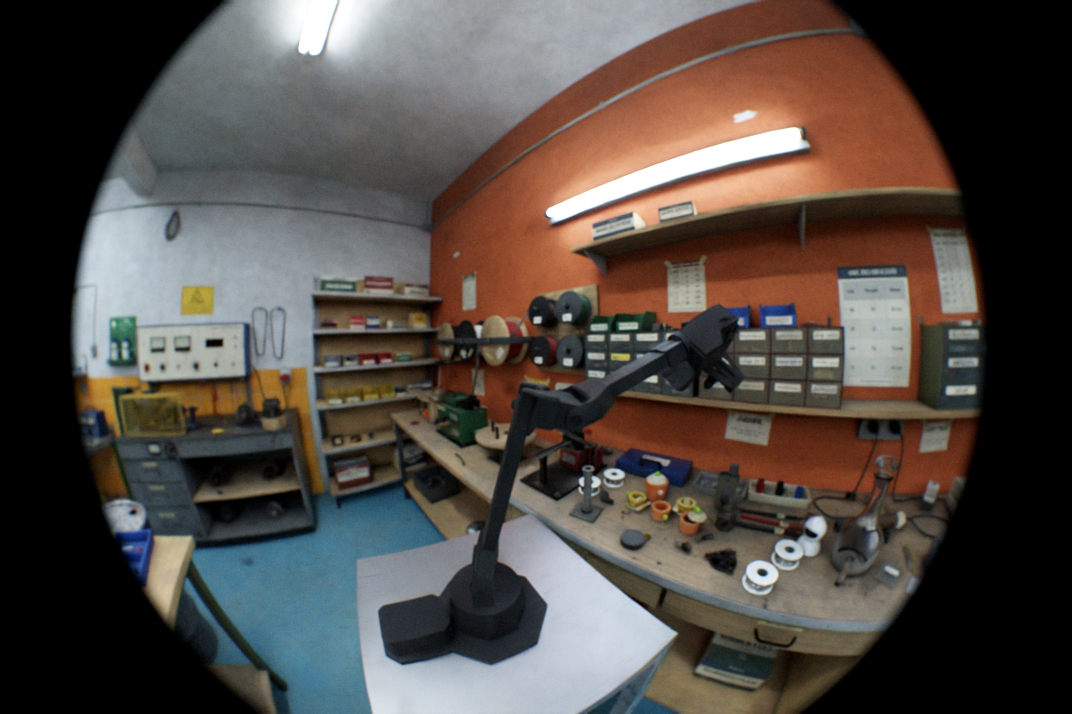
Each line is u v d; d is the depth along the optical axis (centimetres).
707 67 68.7
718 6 49.4
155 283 90.1
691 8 56.6
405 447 227.0
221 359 128.9
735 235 77.2
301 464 152.2
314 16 46.0
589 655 25.6
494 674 22.6
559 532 65.4
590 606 35.9
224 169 121.1
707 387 47.9
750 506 58.3
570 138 128.8
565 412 31.2
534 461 123.3
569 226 133.8
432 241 269.0
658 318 102.0
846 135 37.8
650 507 69.3
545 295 145.0
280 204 166.7
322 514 160.8
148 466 55.8
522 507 77.0
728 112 69.1
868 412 37.2
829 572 24.5
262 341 164.9
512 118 155.4
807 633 17.1
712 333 34.7
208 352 121.1
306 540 127.3
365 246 225.9
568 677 21.9
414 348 261.3
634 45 89.2
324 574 103.6
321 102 106.4
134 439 50.0
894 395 37.1
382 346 238.6
